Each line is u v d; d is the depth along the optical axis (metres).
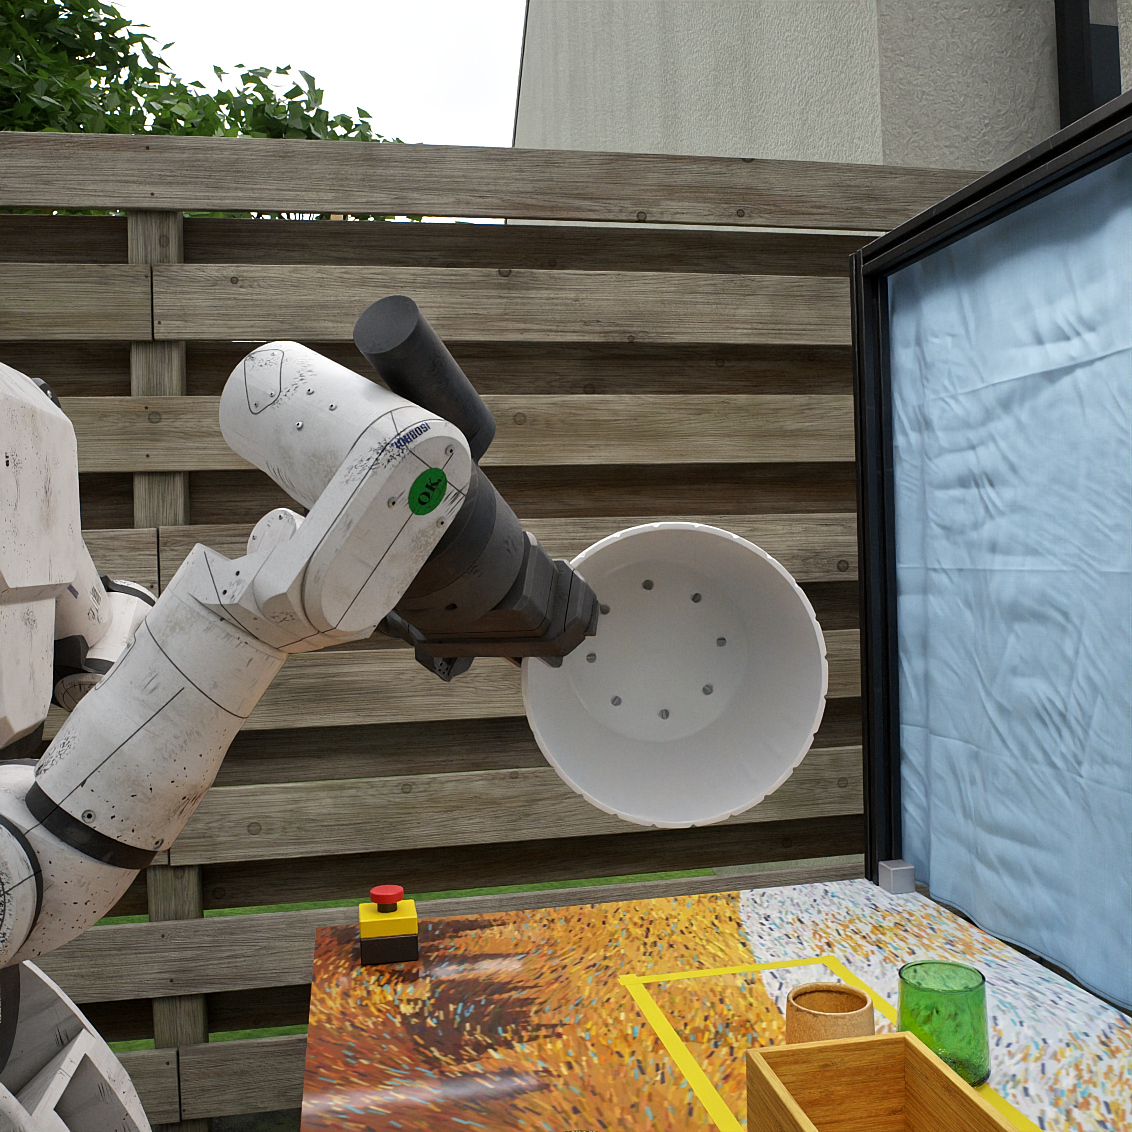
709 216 2.423
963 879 1.435
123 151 2.189
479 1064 1.050
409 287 2.298
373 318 0.527
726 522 2.430
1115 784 1.132
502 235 2.454
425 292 2.305
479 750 2.446
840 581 2.608
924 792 1.549
